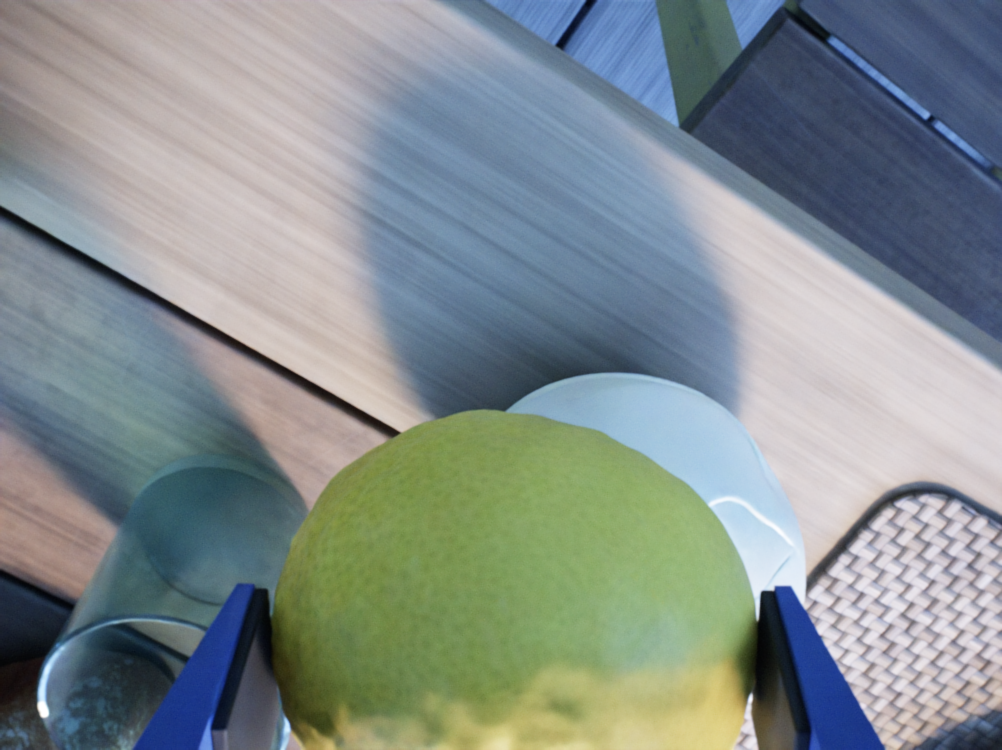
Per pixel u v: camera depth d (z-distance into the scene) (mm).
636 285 454
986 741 541
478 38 415
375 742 184
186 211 445
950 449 481
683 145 442
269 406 480
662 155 432
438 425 200
